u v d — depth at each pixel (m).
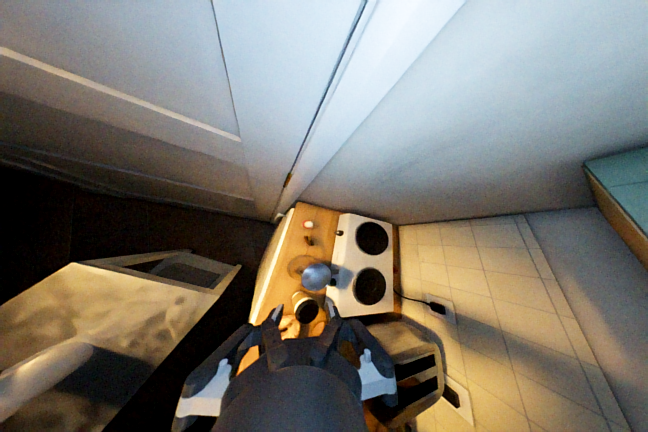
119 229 0.860
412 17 0.090
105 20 0.124
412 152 0.219
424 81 0.130
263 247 1.195
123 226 0.872
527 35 0.098
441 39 0.104
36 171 0.554
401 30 0.096
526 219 0.392
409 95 0.143
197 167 0.387
